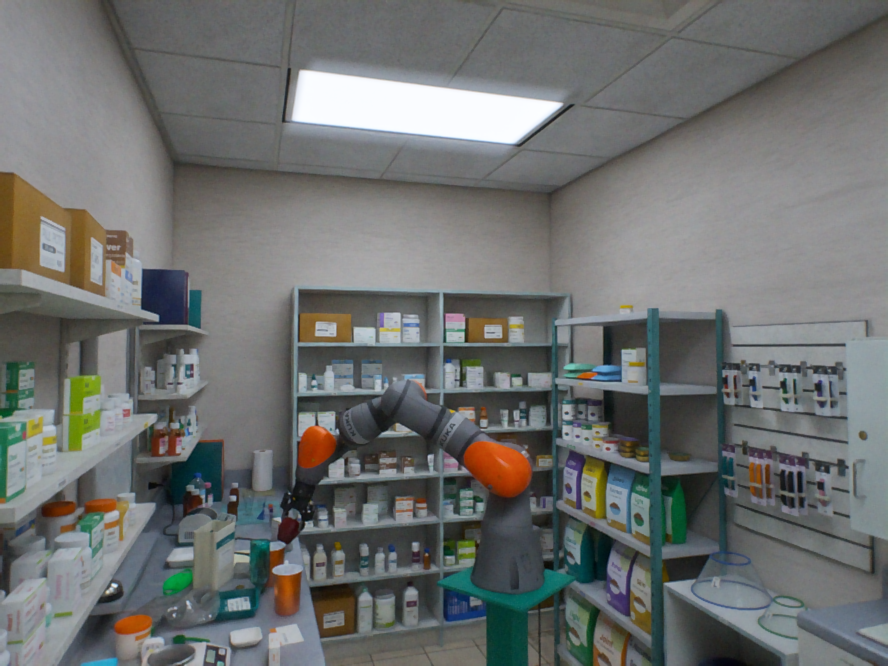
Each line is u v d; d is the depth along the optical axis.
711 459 2.647
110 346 2.021
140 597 1.956
